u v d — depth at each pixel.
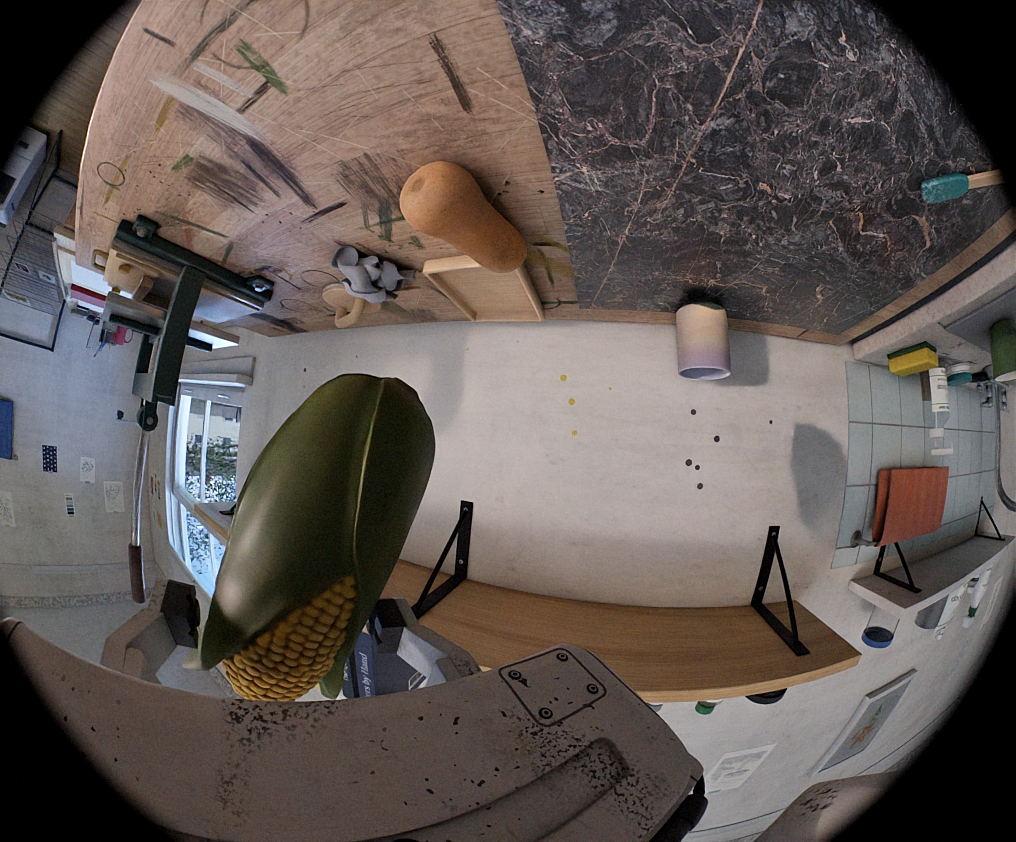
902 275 0.124
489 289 0.401
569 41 0.085
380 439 0.092
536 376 0.503
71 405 0.599
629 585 0.411
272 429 0.685
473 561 0.488
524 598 0.429
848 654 0.127
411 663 0.089
